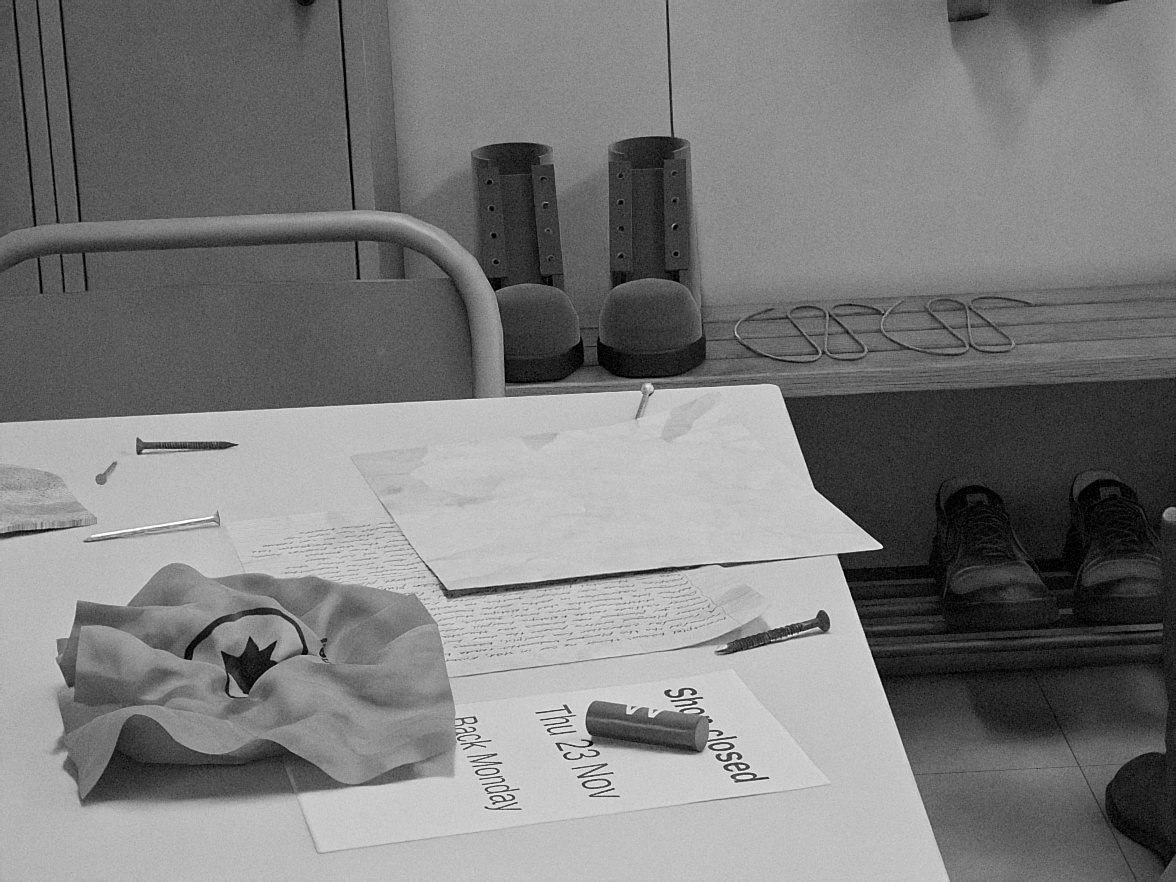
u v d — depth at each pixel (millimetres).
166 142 2782
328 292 2070
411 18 3207
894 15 3217
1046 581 3262
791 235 3276
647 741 1191
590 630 1339
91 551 1499
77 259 2808
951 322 3145
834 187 3263
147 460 1666
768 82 3232
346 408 1760
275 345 2085
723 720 1220
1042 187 3268
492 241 3051
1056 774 3101
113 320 2078
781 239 3277
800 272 3287
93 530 1535
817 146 3251
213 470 1639
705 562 1422
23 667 1329
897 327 3136
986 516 3177
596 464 1611
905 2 3213
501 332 2044
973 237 3280
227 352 2088
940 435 3337
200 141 2782
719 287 3289
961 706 3310
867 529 3364
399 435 1693
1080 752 3158
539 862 1088
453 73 3223
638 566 1418
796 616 1347
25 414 2088
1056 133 3253
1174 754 2774
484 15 3208
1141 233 3283
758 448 1626
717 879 1066
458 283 2047
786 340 3101
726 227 3272
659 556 1434
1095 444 3343
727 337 3133
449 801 1148
